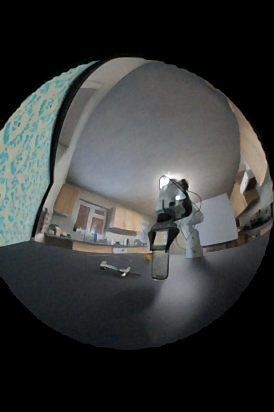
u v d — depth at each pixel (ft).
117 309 0.294
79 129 2.699
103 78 0.672
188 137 3.250
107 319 0.195
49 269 0.561
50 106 0.361
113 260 1.821
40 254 0.839
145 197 9.490
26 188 0.868
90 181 7.436
